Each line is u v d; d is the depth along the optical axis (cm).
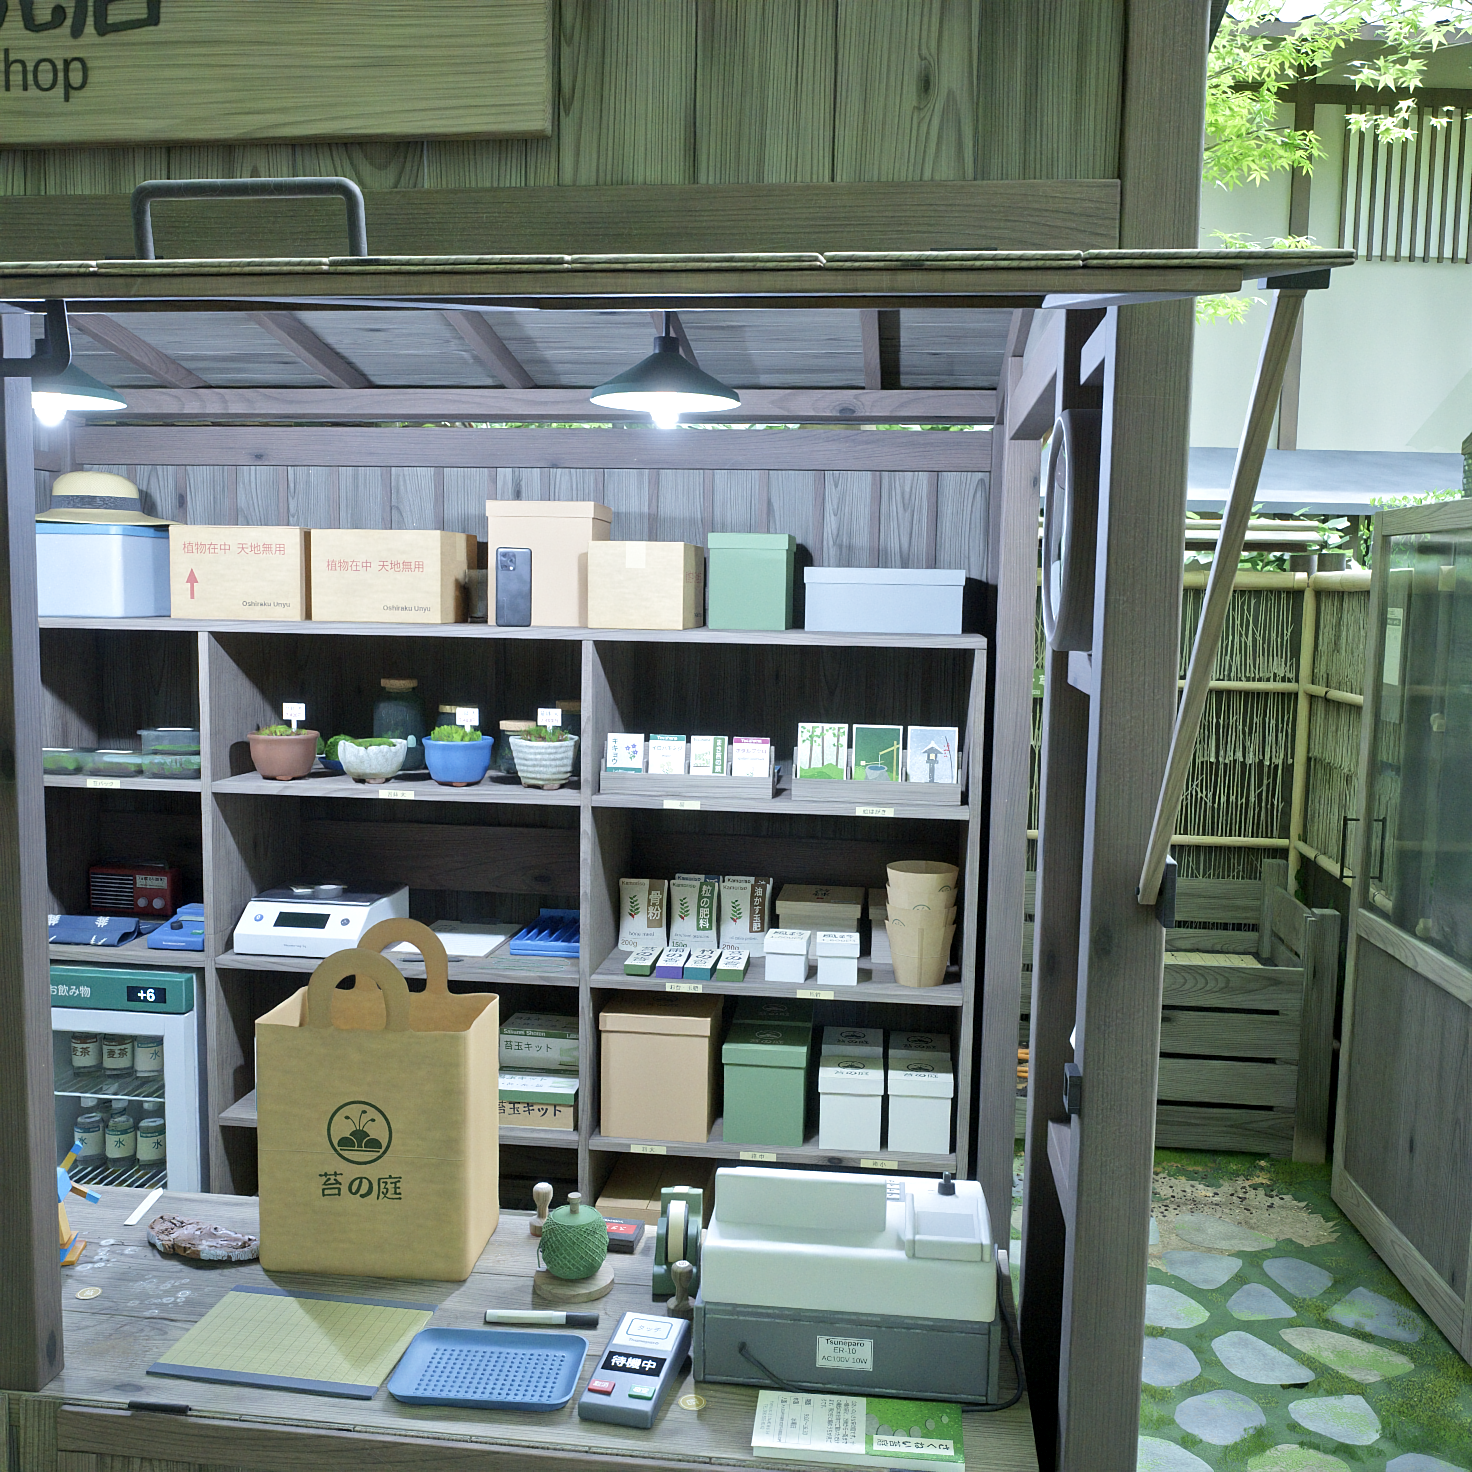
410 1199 177.0
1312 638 487.8
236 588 312.7
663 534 332.9
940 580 303.2
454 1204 176.4
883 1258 153.1
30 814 146.8
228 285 71.9
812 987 291.4
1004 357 292.2
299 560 310.4
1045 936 179.6
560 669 338.9
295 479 341.9
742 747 294.0
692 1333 166.5
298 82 132.7
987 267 67.3
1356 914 390.9
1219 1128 436.7
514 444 331.7
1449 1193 330.6
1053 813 178.0
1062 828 178.0
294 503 342.5
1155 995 132.9
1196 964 432.7
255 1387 153.3
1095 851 132.3
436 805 345.4
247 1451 146.4
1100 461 142.9
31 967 147.7
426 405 332.0
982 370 320.0
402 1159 176.5
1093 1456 138.1
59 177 139.0
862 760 291.8
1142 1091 134.0
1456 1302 323.0
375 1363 157.8
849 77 129.4
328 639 344.9
